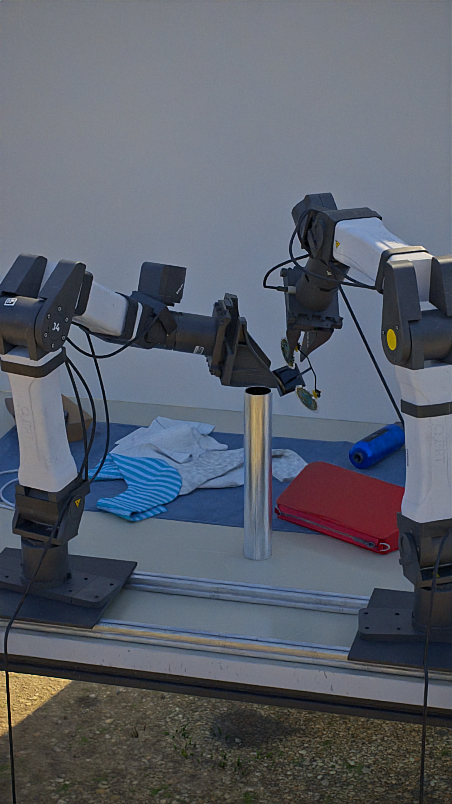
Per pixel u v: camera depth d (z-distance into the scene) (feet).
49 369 6.964
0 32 9.318
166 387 9.790
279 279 9.392
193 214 9.391
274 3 8.880
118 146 9.368
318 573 7.717
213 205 9.344
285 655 6.934
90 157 9.432
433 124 8.883
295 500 8.231
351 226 7.153
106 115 9.325
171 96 9.194
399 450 9.135
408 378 6.730
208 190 9.322
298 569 7.758
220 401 9.733
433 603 6.869
